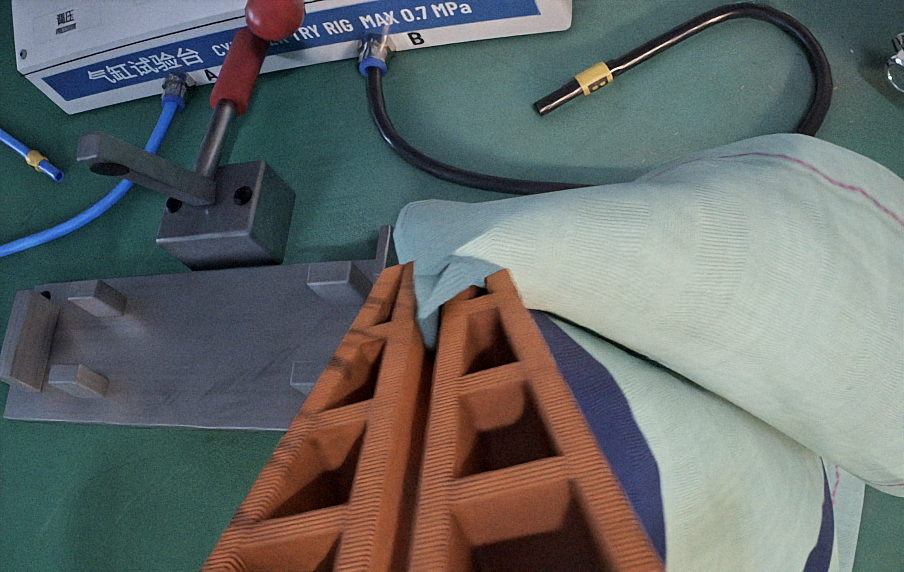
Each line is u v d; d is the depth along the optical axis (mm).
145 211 377
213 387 324
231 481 315
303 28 348
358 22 342
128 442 336
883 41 290
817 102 284
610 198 76
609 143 312
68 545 330
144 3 351
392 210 332
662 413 102
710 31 315
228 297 336
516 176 320
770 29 307
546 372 54
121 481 331
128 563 317
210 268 349
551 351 89
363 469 52
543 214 71
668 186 82
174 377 332
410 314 68
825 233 94
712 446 112
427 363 67
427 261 68
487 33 341
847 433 116
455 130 336
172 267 360
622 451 94
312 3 333
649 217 77
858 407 109
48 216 401
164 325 342
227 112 333
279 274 332
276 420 310
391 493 51
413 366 63
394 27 343
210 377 326
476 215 71
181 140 386
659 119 309
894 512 237
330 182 347
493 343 66
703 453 109
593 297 76
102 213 383
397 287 75
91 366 349
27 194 414
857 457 127
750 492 122
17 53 381
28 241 392
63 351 357
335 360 65
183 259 343
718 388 106
